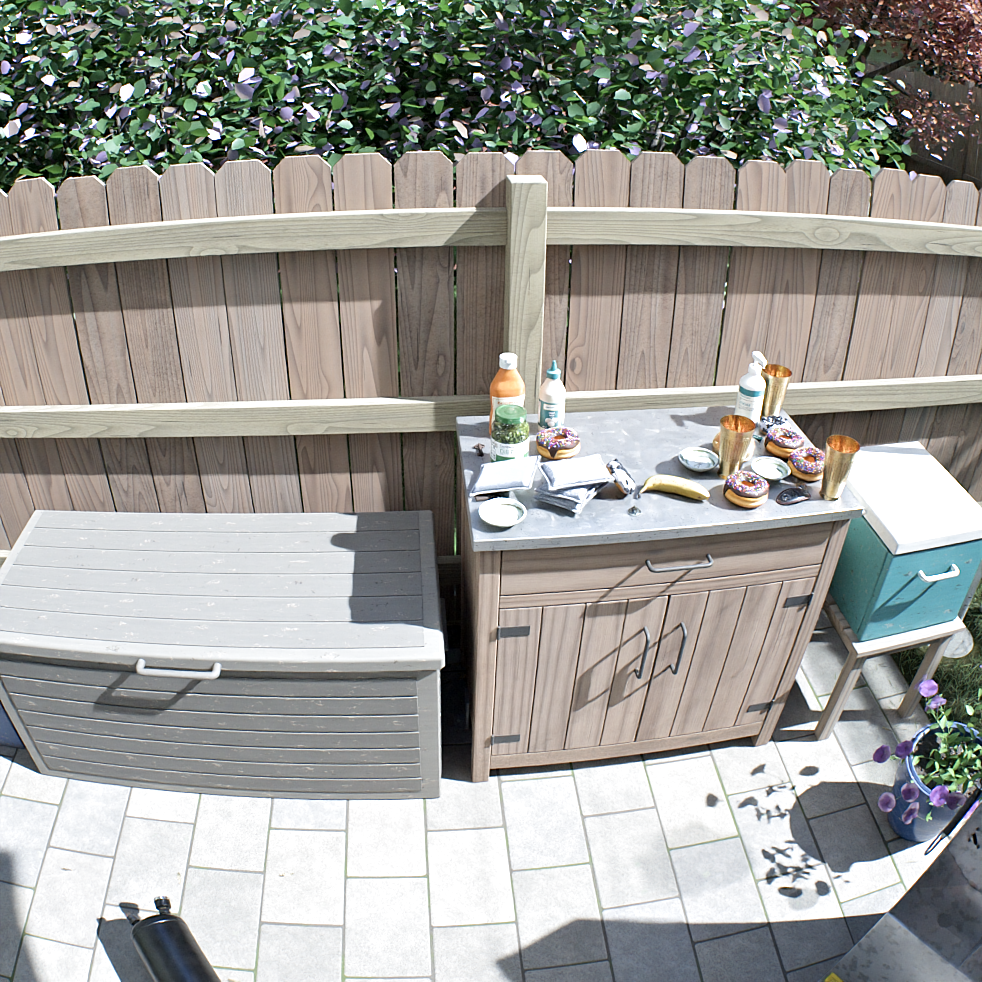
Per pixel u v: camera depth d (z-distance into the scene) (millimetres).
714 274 2035
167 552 1943
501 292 2035
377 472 2244
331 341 2071
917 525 1685
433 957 1431
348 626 1709
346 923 1516
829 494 1610
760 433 1900
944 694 2000
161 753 1773
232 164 1863
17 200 1858
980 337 2154
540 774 1948
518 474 1665
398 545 1983
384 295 2025
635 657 1748
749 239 1956
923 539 1644
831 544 1641
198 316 2024
